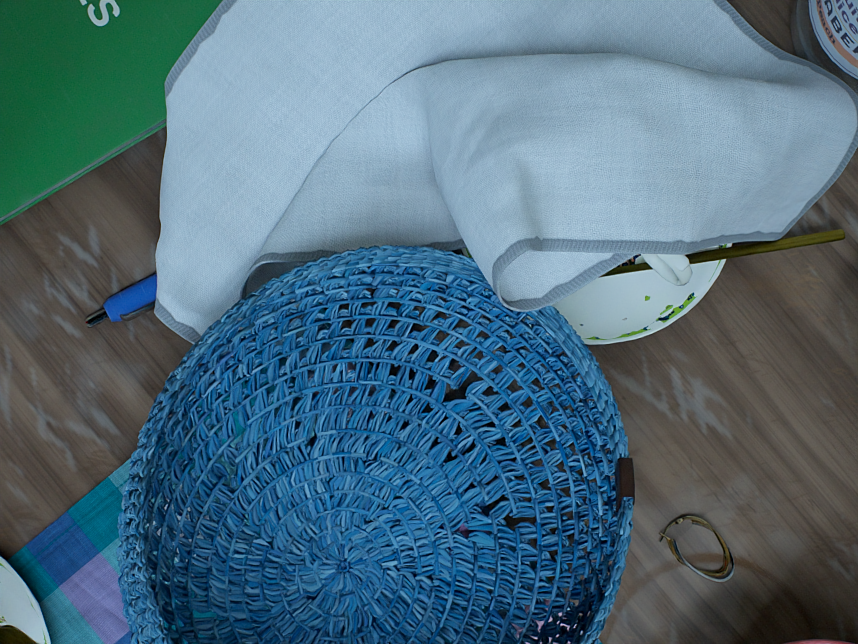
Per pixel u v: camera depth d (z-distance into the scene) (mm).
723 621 768
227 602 732
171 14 771
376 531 758
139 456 648
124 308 758
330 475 755
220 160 755
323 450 752
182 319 750
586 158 691
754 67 781
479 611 738
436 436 753
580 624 687
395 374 771
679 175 697
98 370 764
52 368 763
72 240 769
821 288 786
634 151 695
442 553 752
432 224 732
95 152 762
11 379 761
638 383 777
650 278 775
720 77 713
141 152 775
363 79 749
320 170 749
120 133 764
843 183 792
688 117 702
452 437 754
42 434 759
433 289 725
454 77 717
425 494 758
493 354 737
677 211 697
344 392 767
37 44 766
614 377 777
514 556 738
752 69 780
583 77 702
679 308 768
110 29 768
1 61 764
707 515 772
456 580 747
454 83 715
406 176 747
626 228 695
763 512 774
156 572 700
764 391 780
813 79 758
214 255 757
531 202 684
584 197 694
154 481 697
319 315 728
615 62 707
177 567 715
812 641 673
